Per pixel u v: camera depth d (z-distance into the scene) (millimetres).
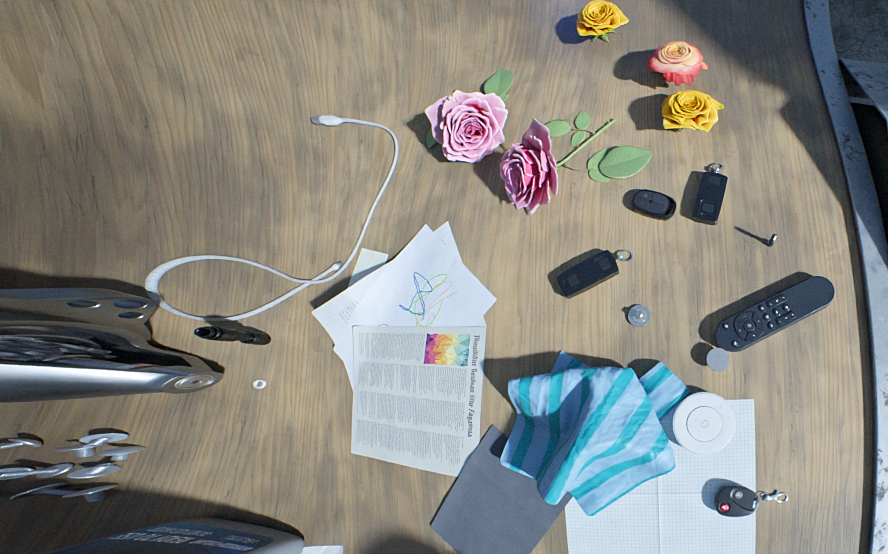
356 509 495
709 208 524
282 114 558
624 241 533
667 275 528
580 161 545
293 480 499
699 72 525
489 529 496
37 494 494
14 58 555
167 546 442
